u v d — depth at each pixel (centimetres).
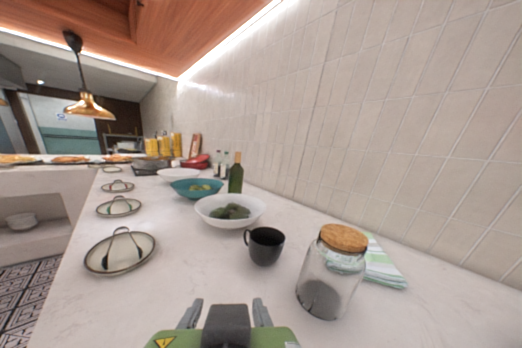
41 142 470.2
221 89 125.1
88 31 111.0
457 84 40.8
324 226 28.4
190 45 117.7
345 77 59.6
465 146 41.2
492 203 39.4
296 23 71.1
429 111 45.0
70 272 32.9
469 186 41.7
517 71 34.7
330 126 66.2
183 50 125.4
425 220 48.7
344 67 59.4
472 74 38.9
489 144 38.5
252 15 85.0
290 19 73.0
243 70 102.4
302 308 29.6
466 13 38.4
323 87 66.1
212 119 143.7
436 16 41.8
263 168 101.2
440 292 35.6
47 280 105.3
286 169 87.0
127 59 149.1
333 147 66.5
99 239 43.5
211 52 124.7
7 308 87.6
